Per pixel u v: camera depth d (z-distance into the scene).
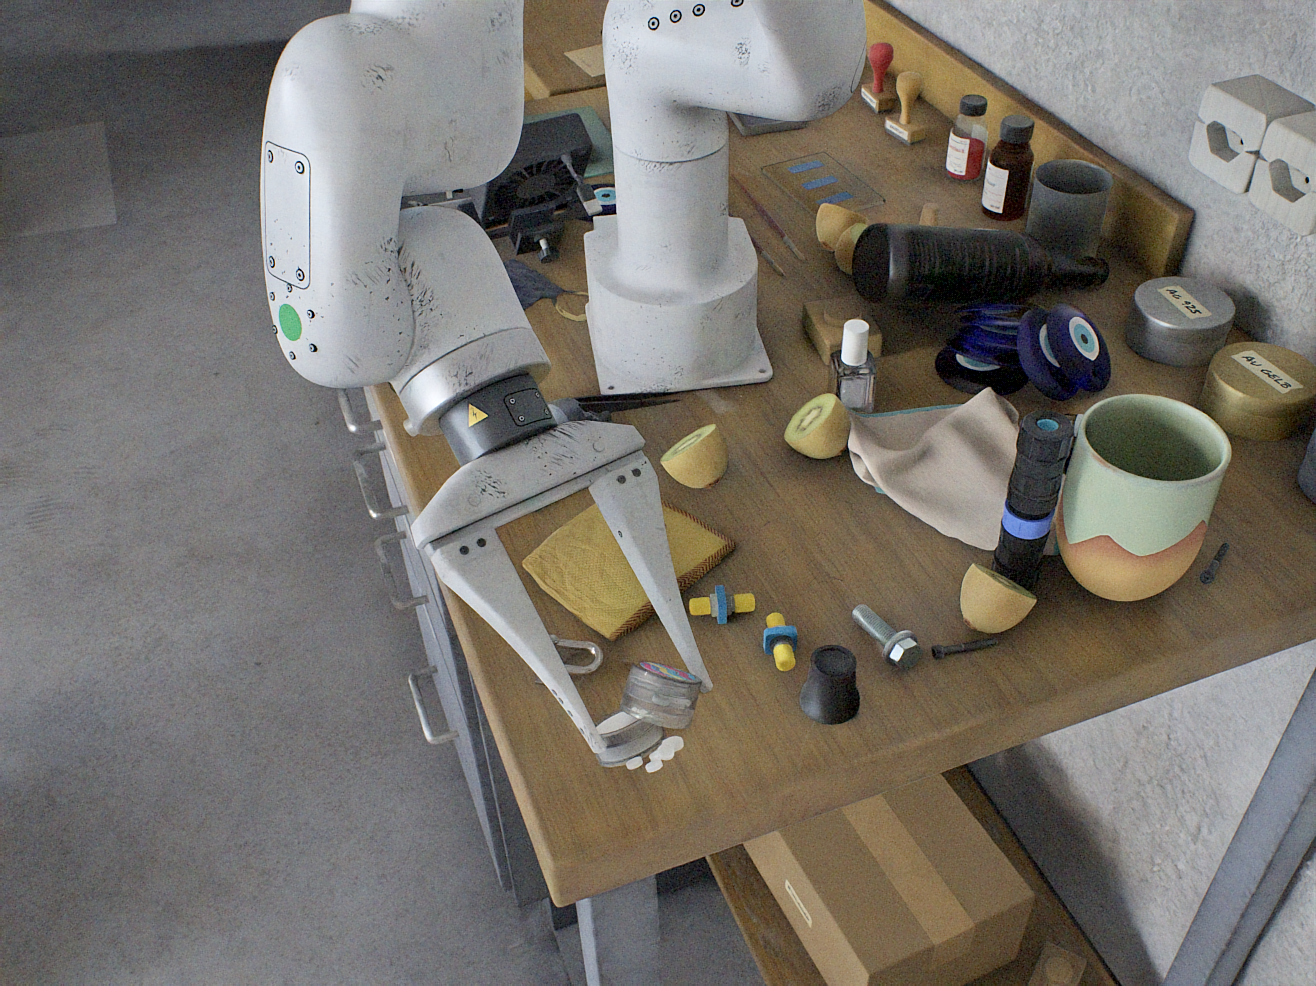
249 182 3.138
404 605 1.332
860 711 0.707
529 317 1.016
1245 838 1.058
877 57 1.251
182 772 1.791
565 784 0.675
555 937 1.584
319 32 0.545
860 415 0.903
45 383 2.513
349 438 2.356
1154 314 0.934
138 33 3.900
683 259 0.884
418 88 0.554
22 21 4.002
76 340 2.626
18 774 1.796
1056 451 0.695
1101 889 1.432
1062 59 1.107
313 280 0.574
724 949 1.567
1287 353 0.894
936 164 1.196
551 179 1.041
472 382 0.611
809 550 0.805
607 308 0.913
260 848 1.694
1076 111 1.108
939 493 0.832
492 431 0.620
